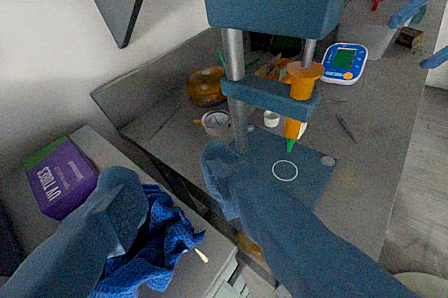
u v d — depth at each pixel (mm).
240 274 366
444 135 1367
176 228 226
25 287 53
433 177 1180
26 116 381
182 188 750
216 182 95
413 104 433
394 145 369
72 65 405
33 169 318
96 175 298
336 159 349
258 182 80
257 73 536
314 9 147
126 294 173
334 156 370
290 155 368
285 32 171
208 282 214
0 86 338
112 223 83
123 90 476
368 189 319
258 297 912
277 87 239
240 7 182
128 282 172
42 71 373
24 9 325
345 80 490
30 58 353
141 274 180
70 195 280
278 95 229
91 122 480
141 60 515
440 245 953
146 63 502
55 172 307
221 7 194
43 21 347
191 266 226
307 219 56
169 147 443
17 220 298
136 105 519
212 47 653
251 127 422
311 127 427
